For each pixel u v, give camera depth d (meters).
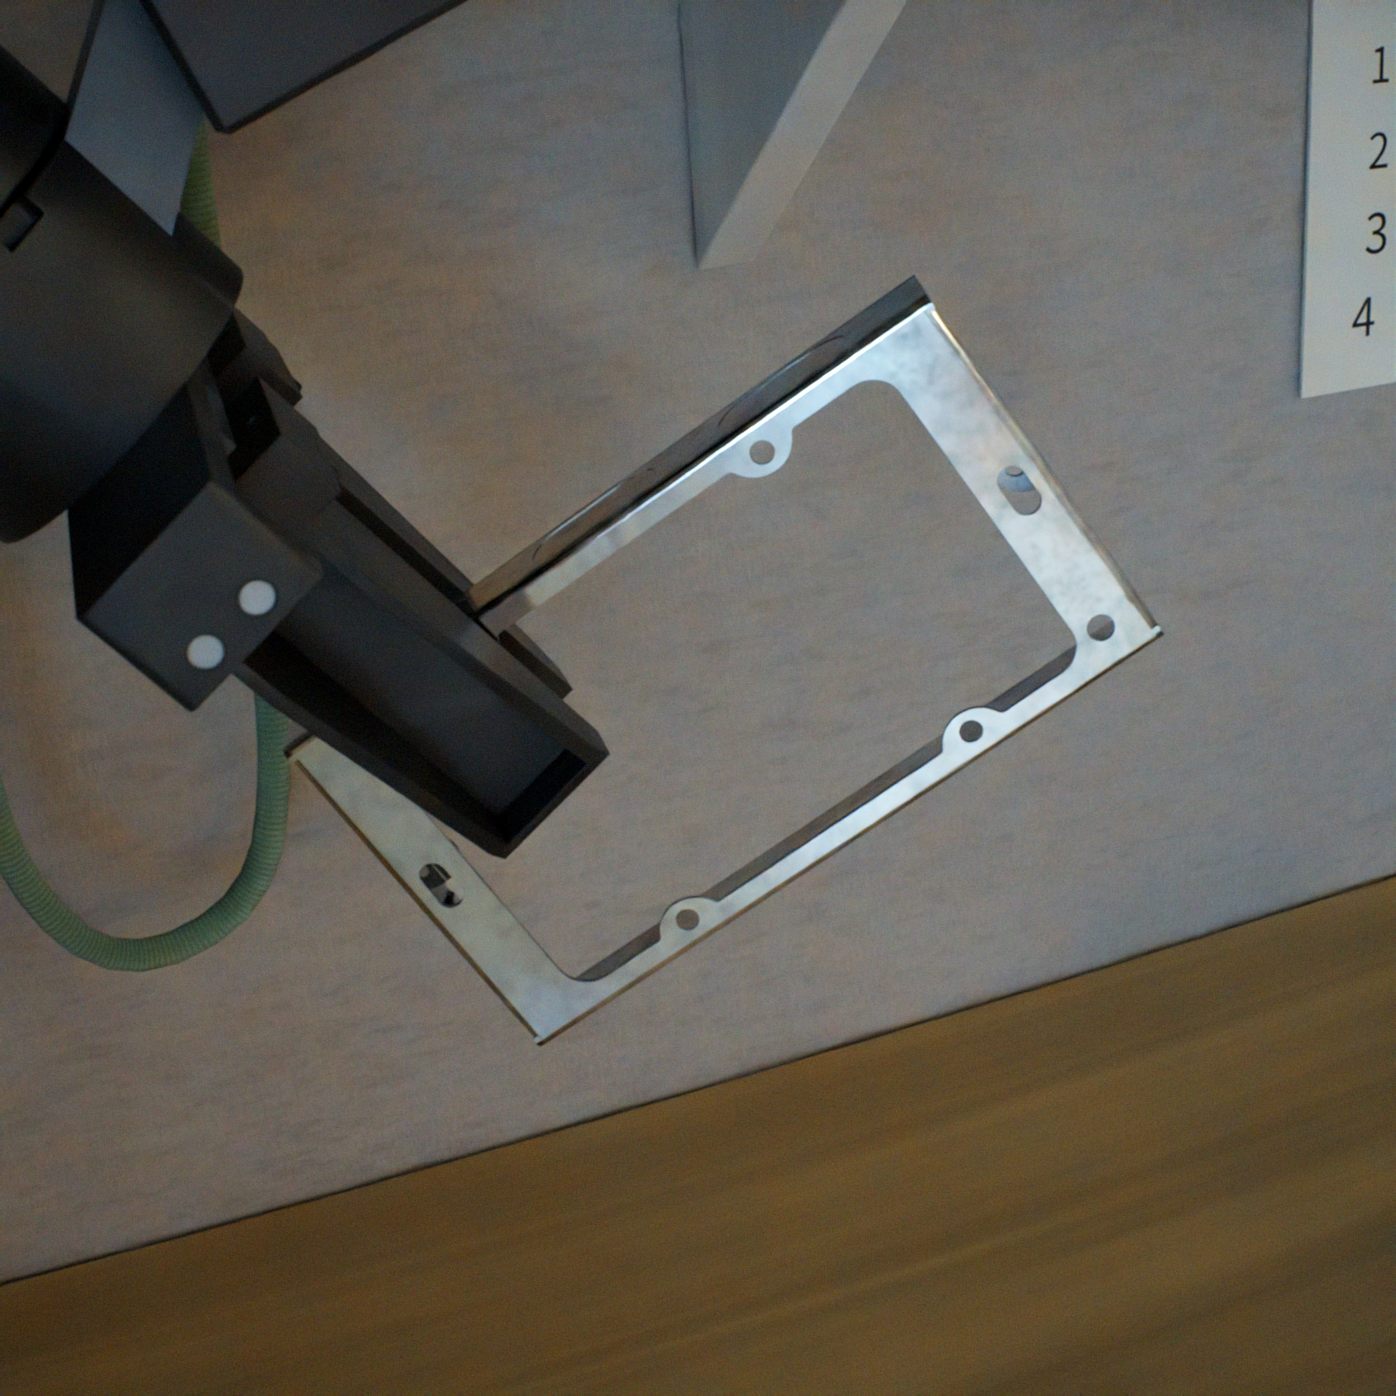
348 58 0.333
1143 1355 0.565
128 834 0.591
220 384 0.389
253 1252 0.625
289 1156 0.643
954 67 0.605
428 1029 0.646
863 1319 0.586
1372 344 0.686
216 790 0.596
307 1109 0.640
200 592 0.313
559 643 0.620
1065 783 0.702
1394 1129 0.640
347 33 0.332
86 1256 0.629
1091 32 0.617
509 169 0.568
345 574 0.350
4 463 0.350
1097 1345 0.570
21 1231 0.618
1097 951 0.730
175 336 0.351
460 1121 0.660
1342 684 0.732
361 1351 0.586
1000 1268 0.600
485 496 0.597
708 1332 0.585
